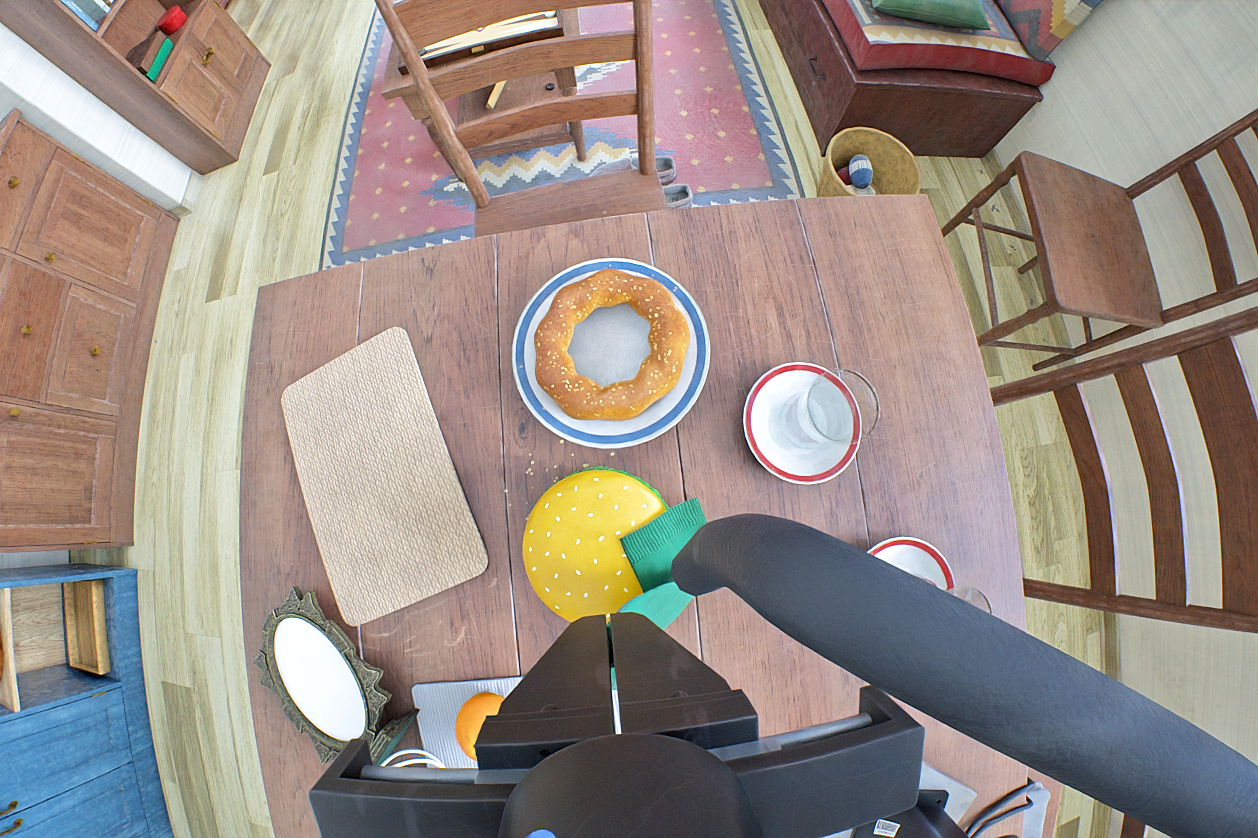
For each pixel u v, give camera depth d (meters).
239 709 1.059
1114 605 0.402
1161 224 0.667
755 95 1.325
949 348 0.371
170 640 1.121
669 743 0.073
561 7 0.481
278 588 0.380
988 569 0.328
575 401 0.347
